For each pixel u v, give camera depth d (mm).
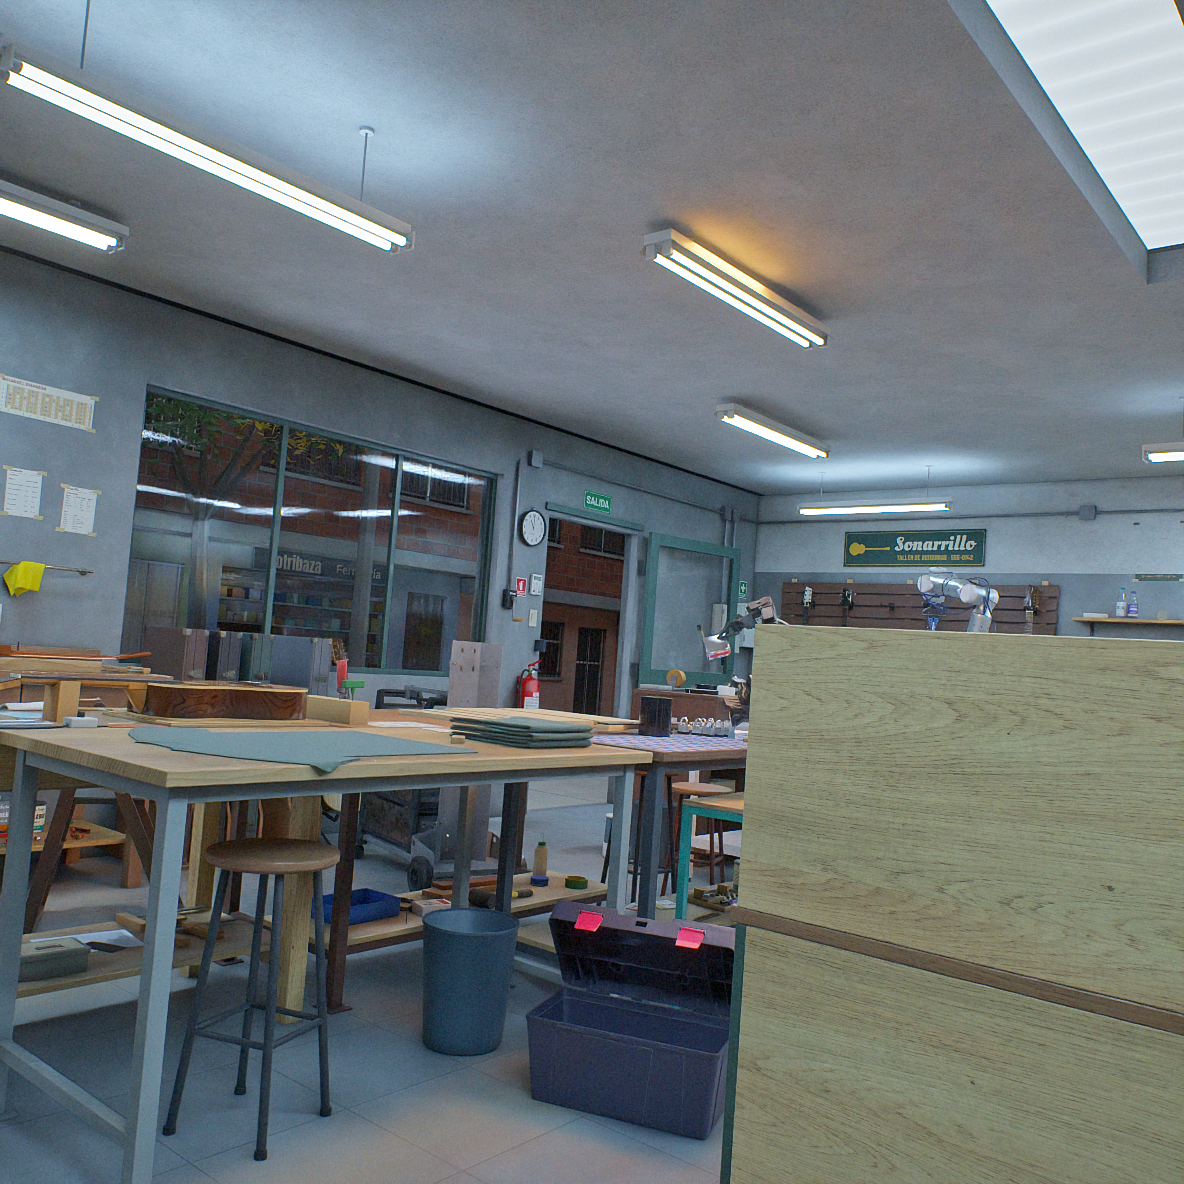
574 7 2572
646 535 8263
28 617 4702
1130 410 5816
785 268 4135
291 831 3057
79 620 4876
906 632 1423
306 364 5808
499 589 7008
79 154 3583
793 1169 1454
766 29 2604
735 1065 1526
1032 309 4384
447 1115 2493
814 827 1482
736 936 1545
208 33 2800
